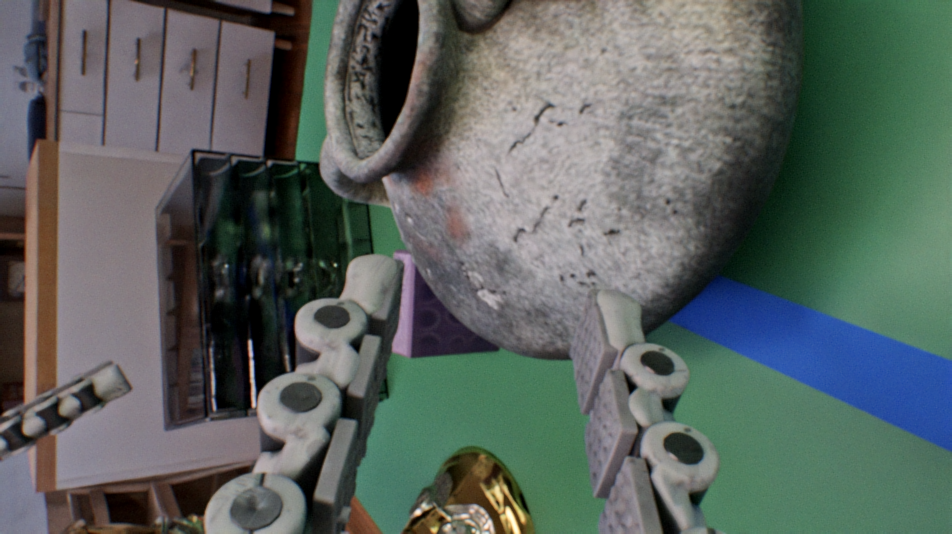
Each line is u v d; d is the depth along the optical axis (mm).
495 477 443
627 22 212
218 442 1653
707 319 322
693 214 217
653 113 211
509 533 424
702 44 205
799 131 286
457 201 252
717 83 205
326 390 125
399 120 226
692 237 220
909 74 251
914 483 249
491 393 462
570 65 218
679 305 242
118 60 2367
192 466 1617
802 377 284
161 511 2726
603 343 152
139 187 1548
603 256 232
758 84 204
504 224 246
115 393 497
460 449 484
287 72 2844
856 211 267
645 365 145
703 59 205
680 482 122
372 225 610
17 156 2644
